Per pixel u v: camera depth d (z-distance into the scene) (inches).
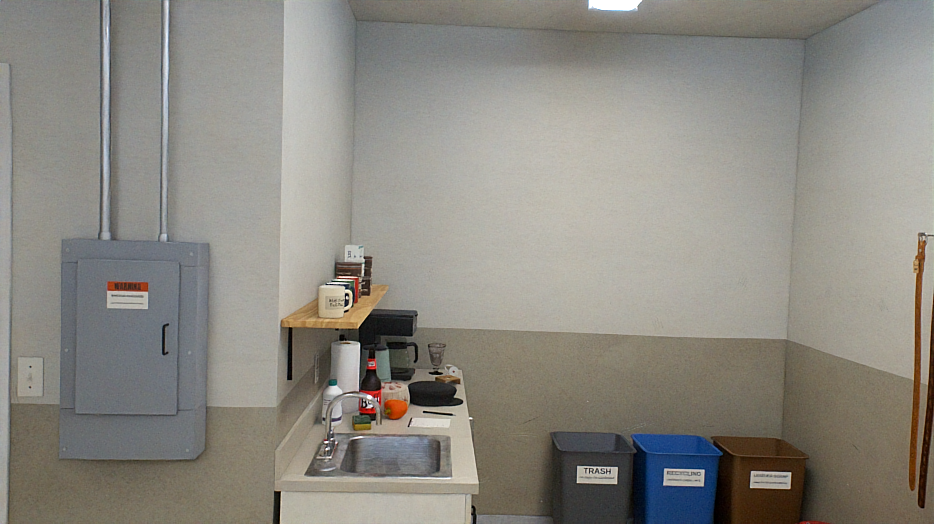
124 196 78.39
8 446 78.96
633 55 142.62
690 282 145.44
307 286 96.77
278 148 78.78
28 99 77.48
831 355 130.46
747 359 146.72
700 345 146.18
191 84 78.06
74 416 75.68
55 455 79.52
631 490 147.15
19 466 79.43
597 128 143.08
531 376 145.11
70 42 77.35
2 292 77.86
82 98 77.69
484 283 143.76
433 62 141.11
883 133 117.71
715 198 144.76
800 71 144.13
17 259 78.29
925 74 108.40
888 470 113.88
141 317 74.96
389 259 142.75
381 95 141.04
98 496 79.94
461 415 109.90
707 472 131.90
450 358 144.26
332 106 113.60
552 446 140.23
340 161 124.42
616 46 142.40
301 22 87.44
